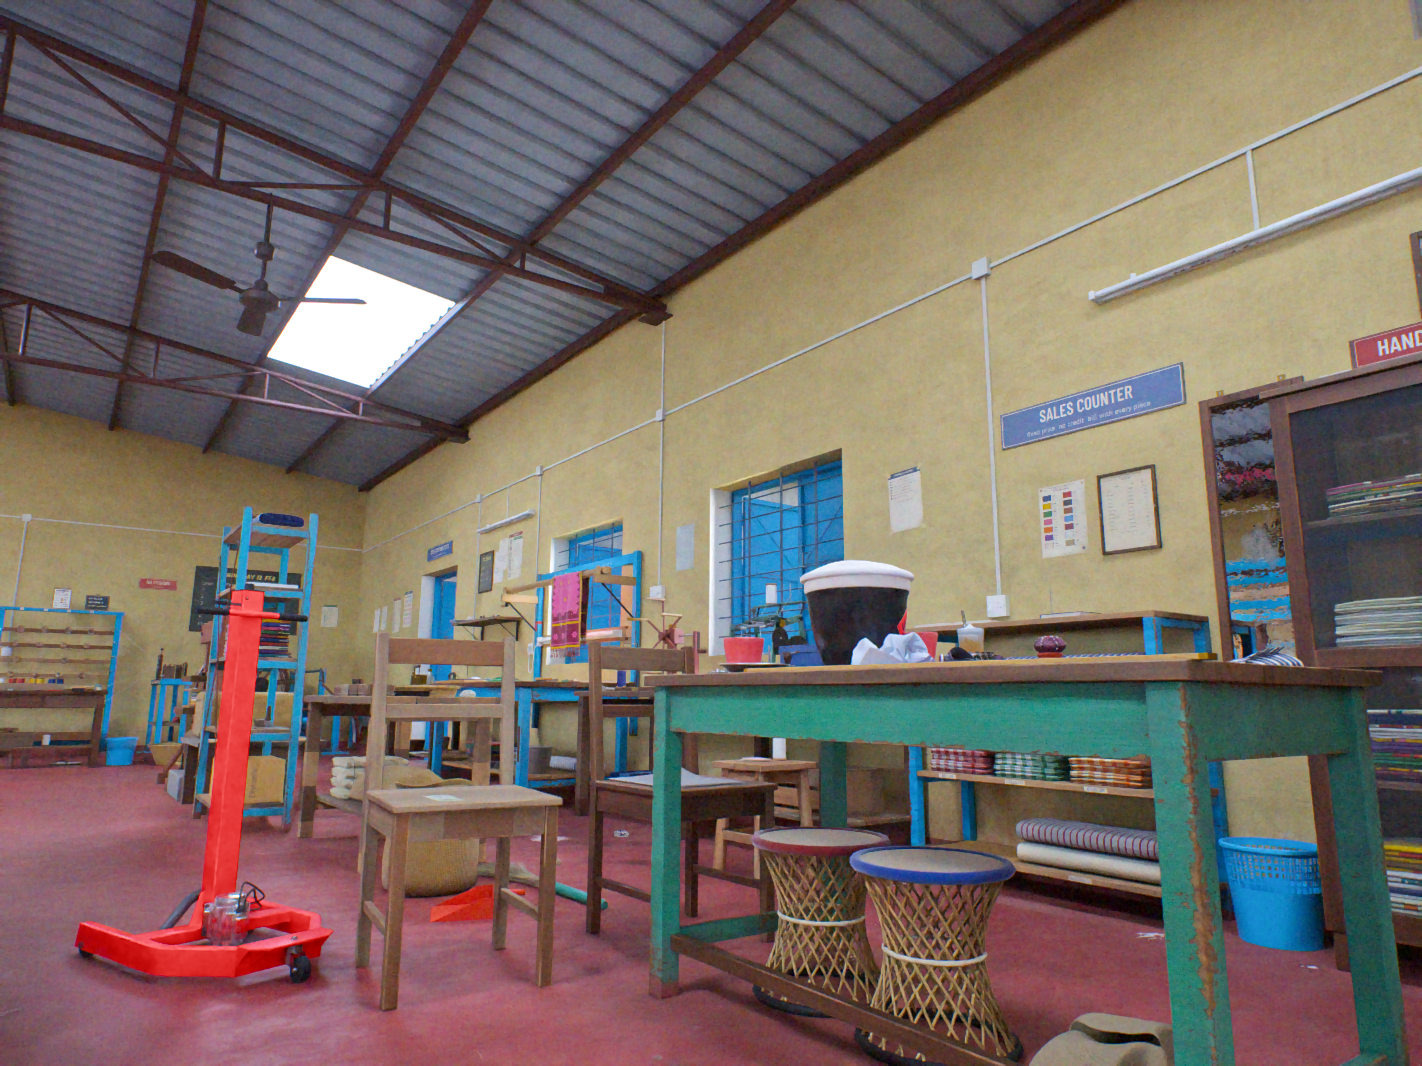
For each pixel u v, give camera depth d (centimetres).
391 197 540.5
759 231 563.9
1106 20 377.0
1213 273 328.5
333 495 1242.9
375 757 247.9
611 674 652.6
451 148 515.7
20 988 218.0
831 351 495.6
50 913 292.2
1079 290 373.1
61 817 517.4
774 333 539.6
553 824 229.9
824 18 398.7
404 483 1127.1
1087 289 370.1
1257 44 324.8
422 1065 174.6
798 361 518.1
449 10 416.5
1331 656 249.3
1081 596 356.8
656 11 407.0
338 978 227.8
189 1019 198.2
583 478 724.5
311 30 437.7
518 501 826.9
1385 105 289.3
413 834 213.8
